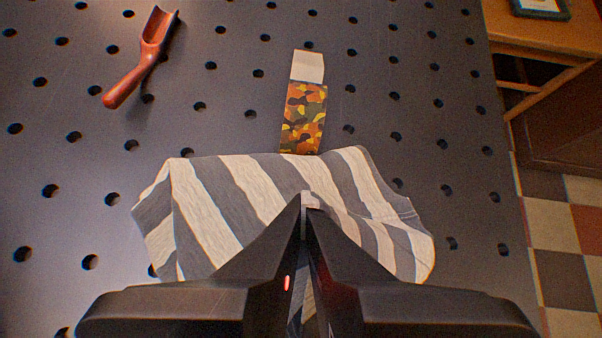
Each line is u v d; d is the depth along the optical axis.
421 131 0.314
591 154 1.074
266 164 0.236
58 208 0.243
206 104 0.296
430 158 0.303
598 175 1.200
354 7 0.372
